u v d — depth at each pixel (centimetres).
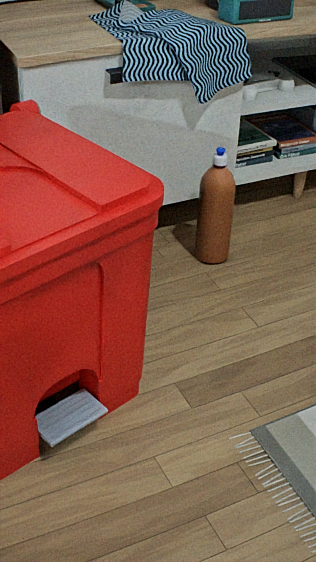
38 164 100.9
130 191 95.1
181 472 110.1
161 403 122.1
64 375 105.2
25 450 107.3
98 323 104.4
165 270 154.0
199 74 135.1
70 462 110.9
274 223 171.4
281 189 185.6
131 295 105.5
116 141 141.1
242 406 122.1
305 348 134.8
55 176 98.0
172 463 111.5
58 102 129.9
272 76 165.1
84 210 92.6
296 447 114.0
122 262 99.7
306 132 178.5
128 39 128.8
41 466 109.9
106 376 112.5
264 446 114.1
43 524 101.1
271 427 117.5
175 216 172.4
